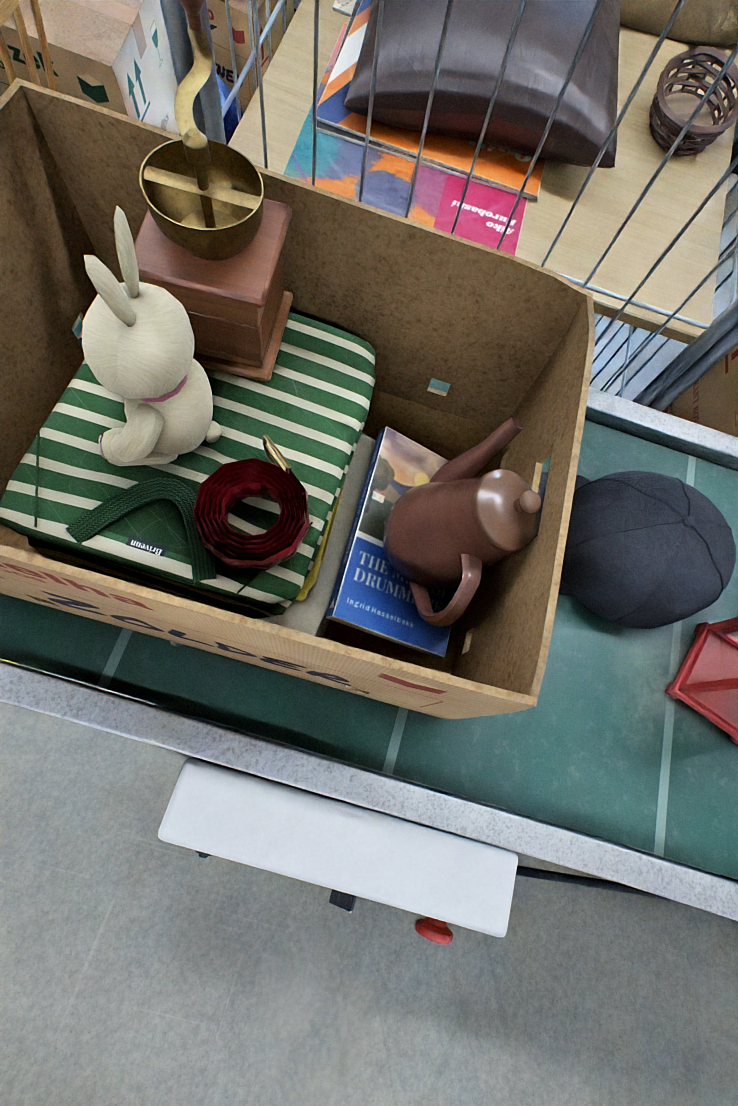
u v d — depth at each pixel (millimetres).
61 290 545
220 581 438
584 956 1317
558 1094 1228
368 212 456
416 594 494
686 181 786
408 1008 1230
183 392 395
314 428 494
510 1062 1231
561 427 452
